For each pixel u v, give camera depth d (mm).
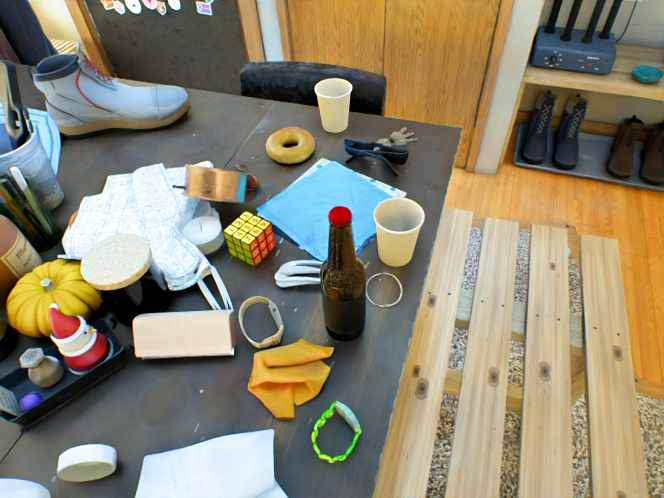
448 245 1173
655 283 1818
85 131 1035
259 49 2211
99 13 2398
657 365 1587
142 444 583
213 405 614
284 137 976
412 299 716
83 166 978
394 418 882
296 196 881
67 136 1038
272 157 946
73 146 1029
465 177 2292
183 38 2333
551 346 972
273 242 791
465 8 1786
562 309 1032
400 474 815
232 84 2439
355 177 913
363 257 778
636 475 799
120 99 1000
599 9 1839
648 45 2098
